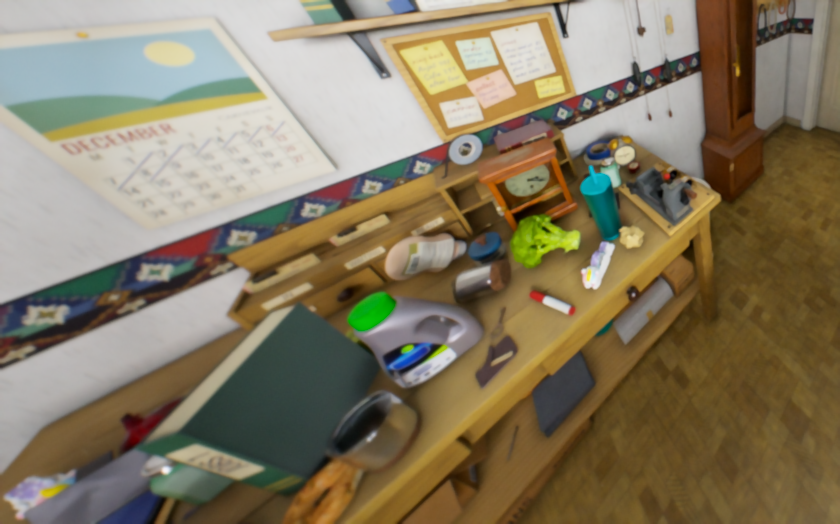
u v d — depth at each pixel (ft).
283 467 1.372
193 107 1.887
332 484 1.431
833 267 4.617
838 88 7.644
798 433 3.031
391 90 2.543
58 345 1.792
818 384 3.364
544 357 1.935
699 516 2.630
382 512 1.510
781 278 4.542
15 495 1.433
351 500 1.410
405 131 2.684
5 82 1.497
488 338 2.015
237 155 2.053
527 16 3.106
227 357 1.356
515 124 3.359
